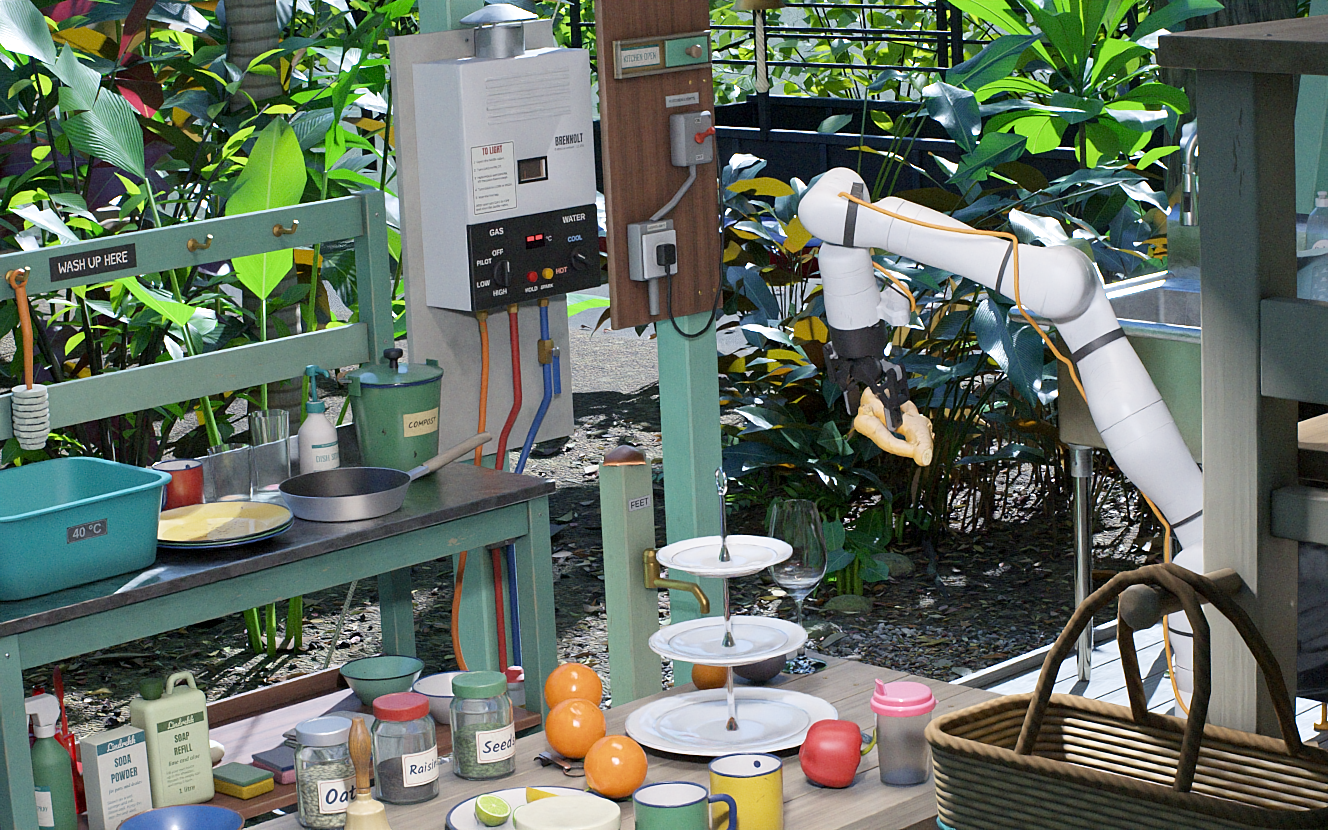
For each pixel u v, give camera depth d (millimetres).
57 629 4229
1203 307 1755
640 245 5548
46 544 4258
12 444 8100
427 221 5191
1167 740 1814
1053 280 3607
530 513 4864
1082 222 8465
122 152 7400
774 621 3697
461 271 5148
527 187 5192
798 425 8587
